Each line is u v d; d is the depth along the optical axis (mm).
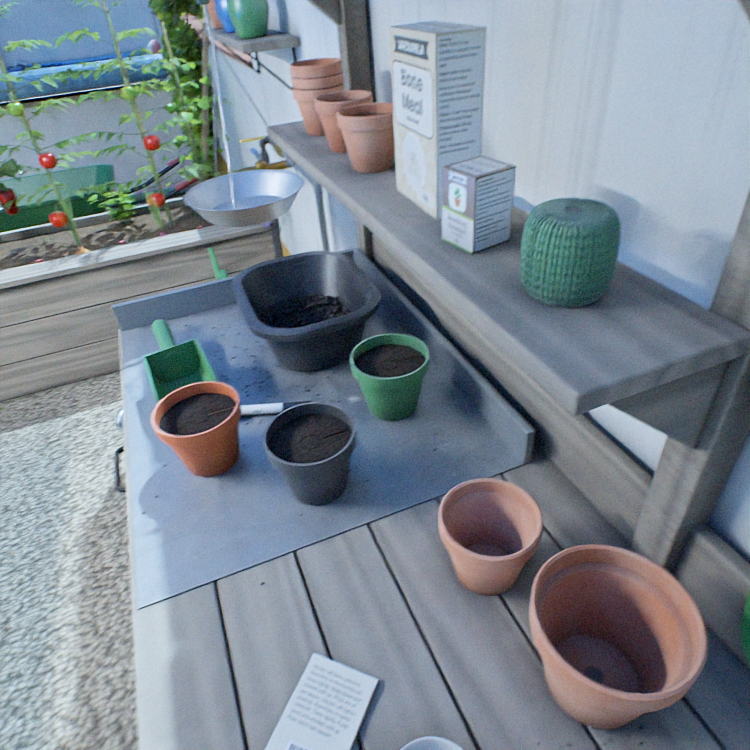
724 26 418
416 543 685
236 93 2511
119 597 1631
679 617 488
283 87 1695
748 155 429
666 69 473
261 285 1106
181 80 3277
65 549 1786
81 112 4205
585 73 558
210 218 1241
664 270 536
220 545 703
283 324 1063
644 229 544
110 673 1453
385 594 634
